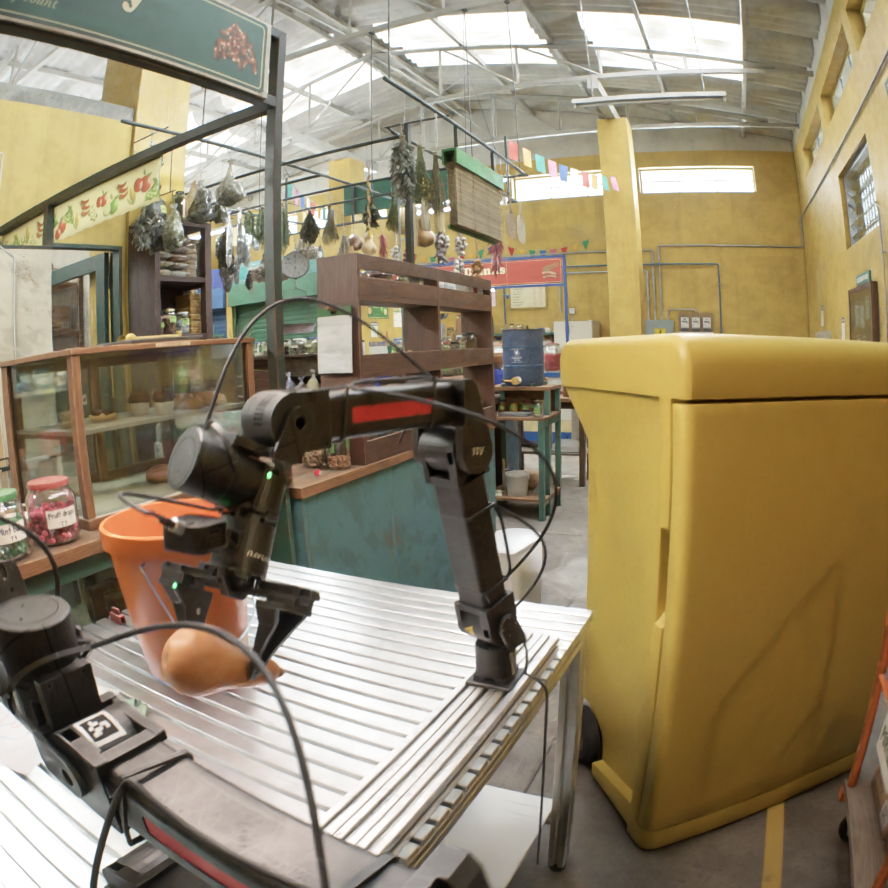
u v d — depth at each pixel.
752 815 1.415
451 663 1.046
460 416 0.763
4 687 0.362
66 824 0.554
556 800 1.287
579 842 1.433
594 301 9.636
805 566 1.295
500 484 5.324
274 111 1.764
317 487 2.126
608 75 6.097
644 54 6.249
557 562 3.727
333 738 0.815
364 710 0.904
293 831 0.269
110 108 3.221
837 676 1.386
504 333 4.714
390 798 0.644
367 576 2.457
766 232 8.317
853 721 1.441
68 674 0.341
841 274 5.583
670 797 1.323
